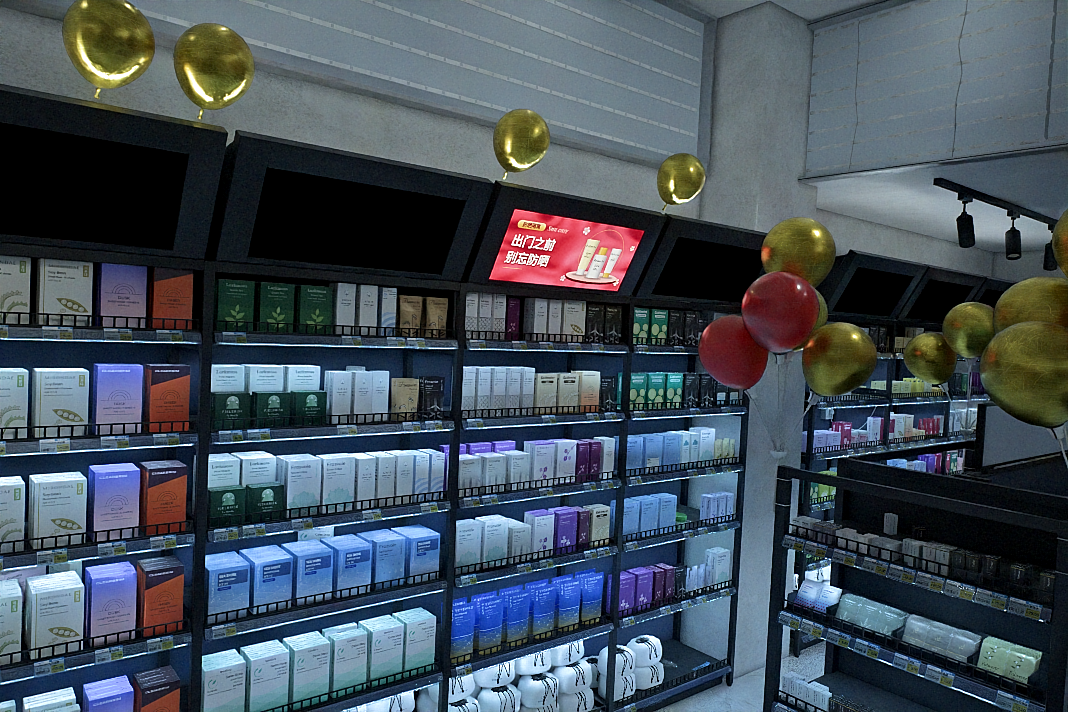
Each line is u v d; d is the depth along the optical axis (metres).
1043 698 1.829
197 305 2.609
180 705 2.515
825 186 4.292
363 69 2.951
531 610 3.239
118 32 1.858
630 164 3.905
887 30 3.884
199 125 2.043
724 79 4.150
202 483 2.269
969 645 2.021
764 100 3.958
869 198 4.588
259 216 2.257
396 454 2.740
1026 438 2.609
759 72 3.976
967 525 2.315
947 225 5.475
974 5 3.563
